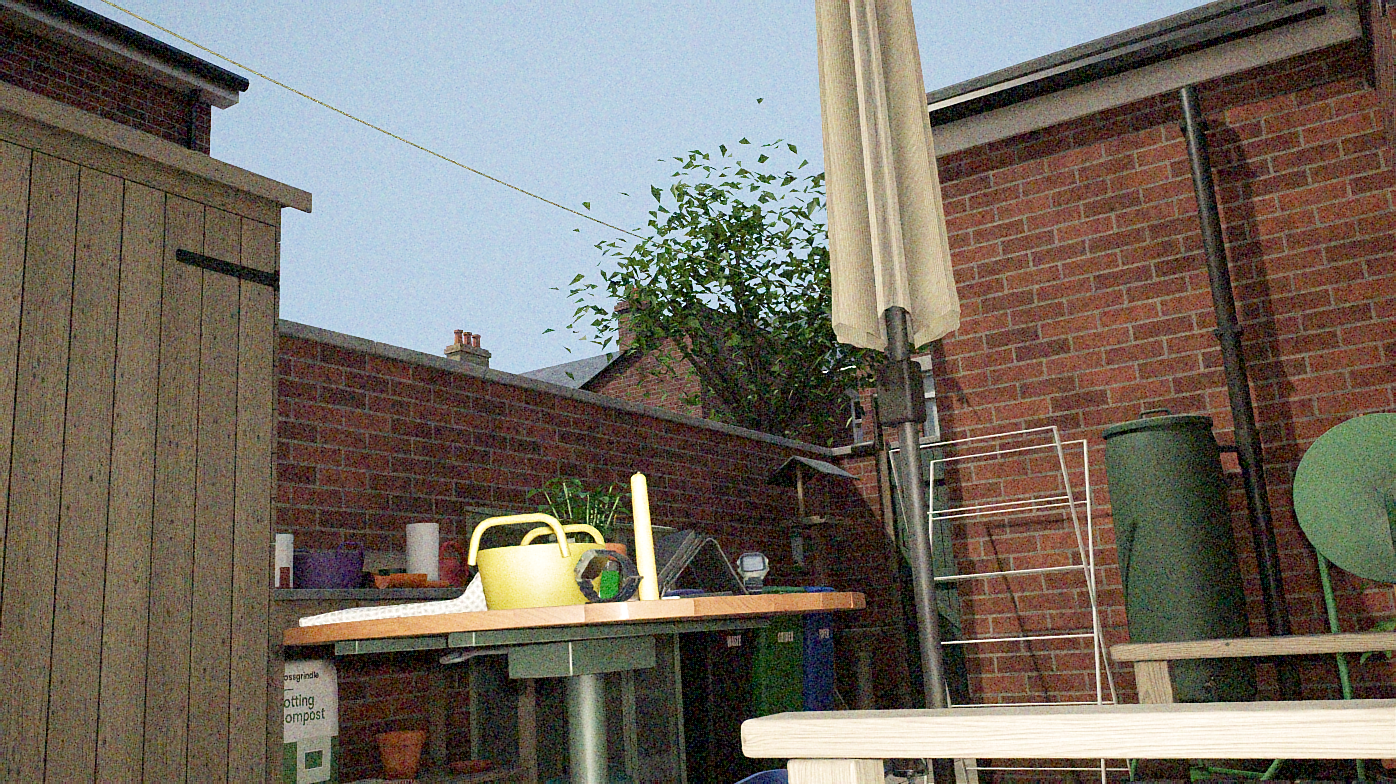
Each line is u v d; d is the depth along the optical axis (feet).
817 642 19.073
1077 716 2.104
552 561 3.991
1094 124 14.527
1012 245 14.873
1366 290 12.594
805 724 2.390
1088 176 14.468
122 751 8.318
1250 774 10.651
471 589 4.194
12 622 7.816
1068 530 13.941
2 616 7.767
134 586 8.610
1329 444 7.503
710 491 20.399
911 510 6.672
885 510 24.281
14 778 7.659
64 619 8.121
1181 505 12.058
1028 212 14.824
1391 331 12.405
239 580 9.394
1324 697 12.229
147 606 8.672
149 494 8.840
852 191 6.984
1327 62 13.159
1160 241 13.868
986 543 14.465
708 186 35.282
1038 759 13.726
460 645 3.672
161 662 8.692
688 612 3.615
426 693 13.796
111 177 9.019
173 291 9.323
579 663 4.353
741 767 16.593
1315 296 12.859
